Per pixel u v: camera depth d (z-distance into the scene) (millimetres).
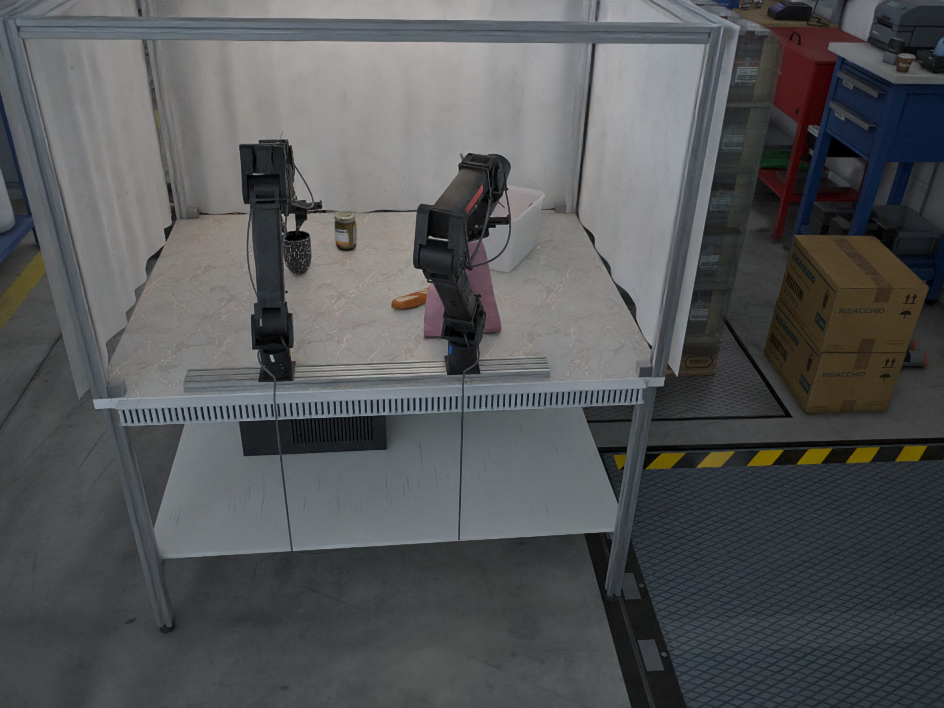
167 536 2017
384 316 1987
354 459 2284
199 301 2020
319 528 2057
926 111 3234
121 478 1792
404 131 2409
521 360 1803
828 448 2765
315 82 2320
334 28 1353
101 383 1651
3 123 3836
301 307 2011
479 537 2052
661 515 2467
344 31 1363
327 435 2273
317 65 2295
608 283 2170
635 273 2065
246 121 2347
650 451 2733
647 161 1934
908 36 3334
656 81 1845
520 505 2150
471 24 1374
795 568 2304
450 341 1729
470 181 1548
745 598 2207
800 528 2439
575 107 2392
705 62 1453
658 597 2201
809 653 2064
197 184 2432
